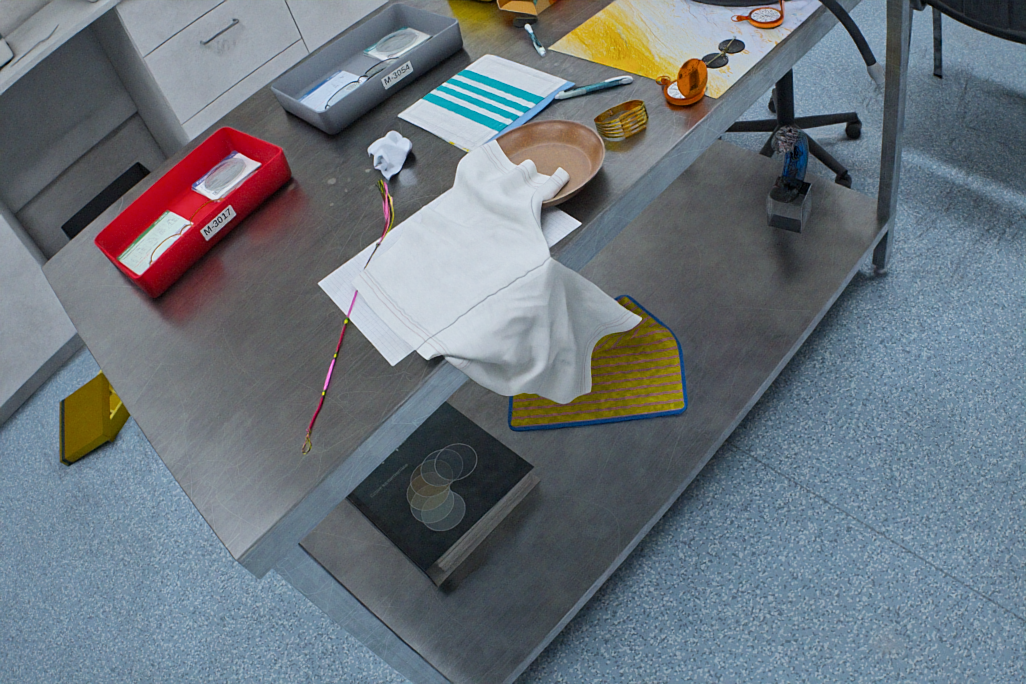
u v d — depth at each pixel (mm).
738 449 1600
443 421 1509
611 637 1412
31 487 2032
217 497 688
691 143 870
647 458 1412
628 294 1675
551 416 1518
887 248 1711
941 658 1210
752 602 1385
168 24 2097
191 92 2257
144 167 2603
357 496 1425
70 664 1613
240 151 1067
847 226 1648
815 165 2085
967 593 1270
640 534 1327
